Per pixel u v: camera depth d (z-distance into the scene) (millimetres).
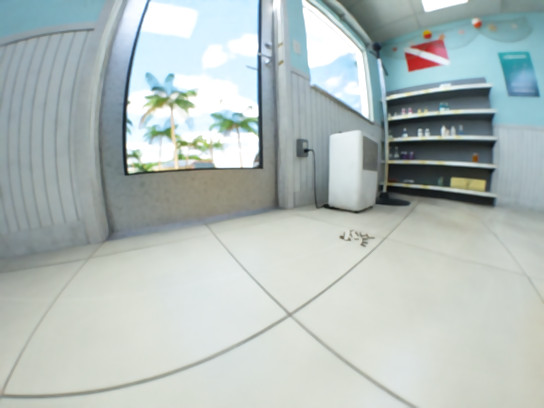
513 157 716
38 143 224
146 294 237
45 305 114
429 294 208
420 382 83
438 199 1297
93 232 413
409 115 1493
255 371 132
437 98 1282
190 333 175
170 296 243
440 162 1326
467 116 1014
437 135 1422
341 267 341
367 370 118
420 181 1725
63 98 250
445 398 53
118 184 513
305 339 174
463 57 821
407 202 1064
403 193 1797
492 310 115
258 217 803
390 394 84
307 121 1004
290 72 837
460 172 1277
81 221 383
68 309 137
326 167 1202
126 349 123
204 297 252
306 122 1001
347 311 215
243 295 264
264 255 415
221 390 106
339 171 862
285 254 418
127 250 402
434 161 1381
